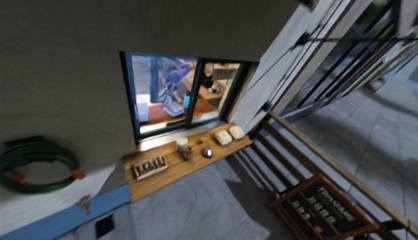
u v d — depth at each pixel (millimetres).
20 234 921
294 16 944
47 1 366
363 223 1238
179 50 659
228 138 1283
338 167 1556
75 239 1235
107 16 447
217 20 661
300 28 1077
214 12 627
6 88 433
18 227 869
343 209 1332
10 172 580
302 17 998
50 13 382
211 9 611
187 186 1847
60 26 408
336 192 1357
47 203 865
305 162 1829
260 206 1924
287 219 1721
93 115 644
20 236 934
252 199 1966
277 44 1054
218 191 1914
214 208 1741
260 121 2197
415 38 738
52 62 450
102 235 1276
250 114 1746
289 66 1425
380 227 1377
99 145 781
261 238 1643
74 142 684
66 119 591
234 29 749
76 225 1245
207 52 754
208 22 644
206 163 1105
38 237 1054
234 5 657
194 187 1863
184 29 606
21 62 414
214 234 1545
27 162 510
